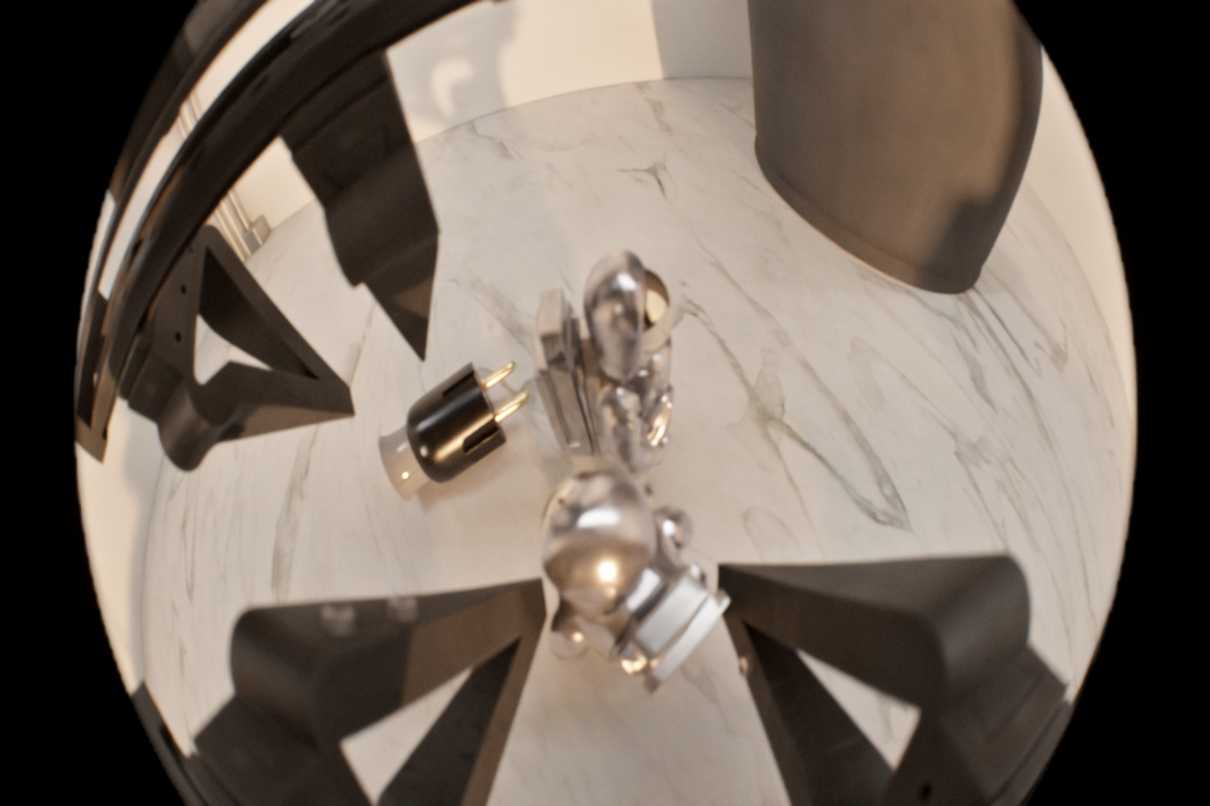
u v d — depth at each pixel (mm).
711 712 130
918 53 104
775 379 195
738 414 189
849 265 228
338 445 216
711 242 249
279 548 186
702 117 347
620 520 71
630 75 412
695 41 375
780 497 167
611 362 111
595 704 138
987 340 184
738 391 195
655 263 245
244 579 177
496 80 399
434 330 247
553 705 140
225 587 174
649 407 119
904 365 187
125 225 131
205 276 60
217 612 164
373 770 124
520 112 415
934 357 186
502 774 126
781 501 166
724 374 201
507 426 204
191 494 222
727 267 237
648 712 134
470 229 297
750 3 192
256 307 77
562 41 372
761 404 190
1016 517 127
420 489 194
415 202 56
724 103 365
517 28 352
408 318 95
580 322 116
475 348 233
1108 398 114
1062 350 162
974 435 157
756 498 169
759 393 193
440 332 245
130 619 120
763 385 195
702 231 256
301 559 181
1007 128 92
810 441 177
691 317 221
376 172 52
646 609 79
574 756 128
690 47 382
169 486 236
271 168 387
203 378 310
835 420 179
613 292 98
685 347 212
